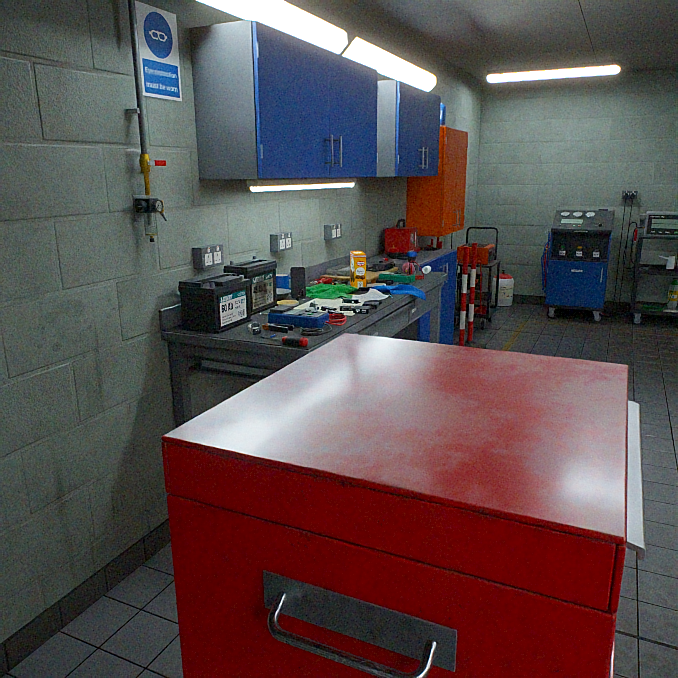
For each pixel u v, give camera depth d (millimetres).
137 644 1956
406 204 4756
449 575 466
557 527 419
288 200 3096
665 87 5919
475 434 564
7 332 1732
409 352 825
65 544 2007
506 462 509
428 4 3575
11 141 1684
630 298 6509
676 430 3546
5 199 1683
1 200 1673
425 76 4226
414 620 488
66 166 1854
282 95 2376
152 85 2140
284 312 2374
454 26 4115
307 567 526
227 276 2370
